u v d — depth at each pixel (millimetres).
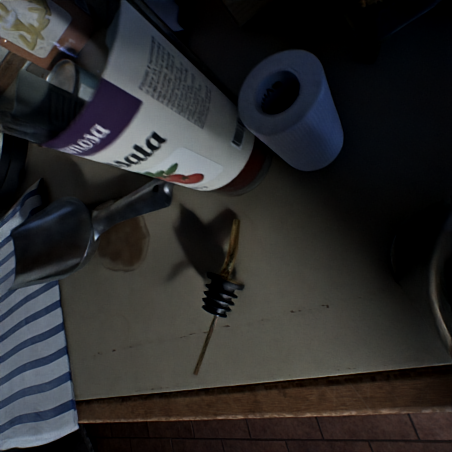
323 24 197
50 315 319
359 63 179
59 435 279
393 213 156
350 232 166
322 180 180
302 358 170
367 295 156
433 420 775
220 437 1106
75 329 298
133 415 235
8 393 342
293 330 175
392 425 822
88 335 285
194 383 208
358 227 164
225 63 242
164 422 1263
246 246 203
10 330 365
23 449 1303
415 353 141
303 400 165
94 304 287
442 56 155
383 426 833
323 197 178
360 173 169
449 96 150
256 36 228
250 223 204
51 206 300
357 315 157
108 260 285
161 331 233
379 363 148
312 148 144
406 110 161
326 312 166
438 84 154
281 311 181
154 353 234
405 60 165
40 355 317
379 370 148
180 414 210
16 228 308
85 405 270
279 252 188
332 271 168
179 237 239
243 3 199
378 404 145
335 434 896
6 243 411
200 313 215
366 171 167
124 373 249
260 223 199
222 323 203
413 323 143
